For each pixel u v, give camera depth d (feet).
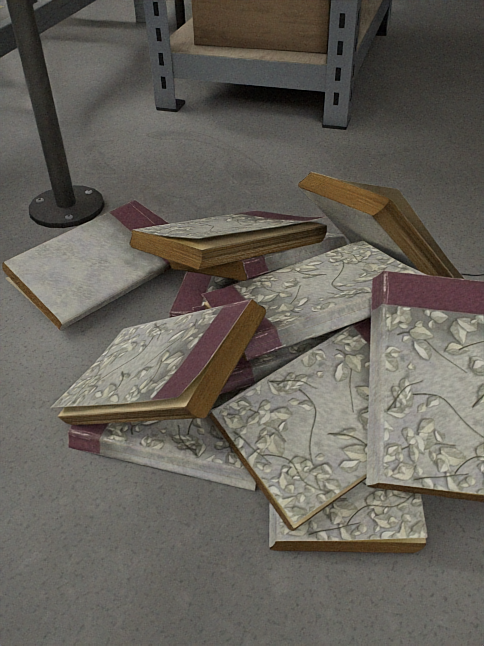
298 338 1.654
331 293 1.763
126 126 3.475
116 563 1.570
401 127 3.377
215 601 1.492
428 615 1.455
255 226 2.038
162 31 3.319
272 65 3.268
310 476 1.502
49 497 1.717
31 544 1.614
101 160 3.182
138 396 1.519
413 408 1.508
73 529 1.643
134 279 2.272
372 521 1.514
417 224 1.847
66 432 1.883
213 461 1.717
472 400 1.517
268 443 1.560
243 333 1.561
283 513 1.484
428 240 1.904
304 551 1.581
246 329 1.571
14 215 2.810
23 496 1.721
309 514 1.478
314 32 3.248
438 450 1.466
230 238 1.945
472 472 1.441
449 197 2.830
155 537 1.620
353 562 1.556
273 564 1.557
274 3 3.210
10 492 1.732
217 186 2.956
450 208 2.761
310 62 3.212
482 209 2.748
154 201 2.869
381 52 4.245
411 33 4.521
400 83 3.833
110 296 2.217
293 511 1.452
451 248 2.536
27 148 3.304
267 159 3.144
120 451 1.782
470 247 2.538
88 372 1.850
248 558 1.571
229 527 1.636
